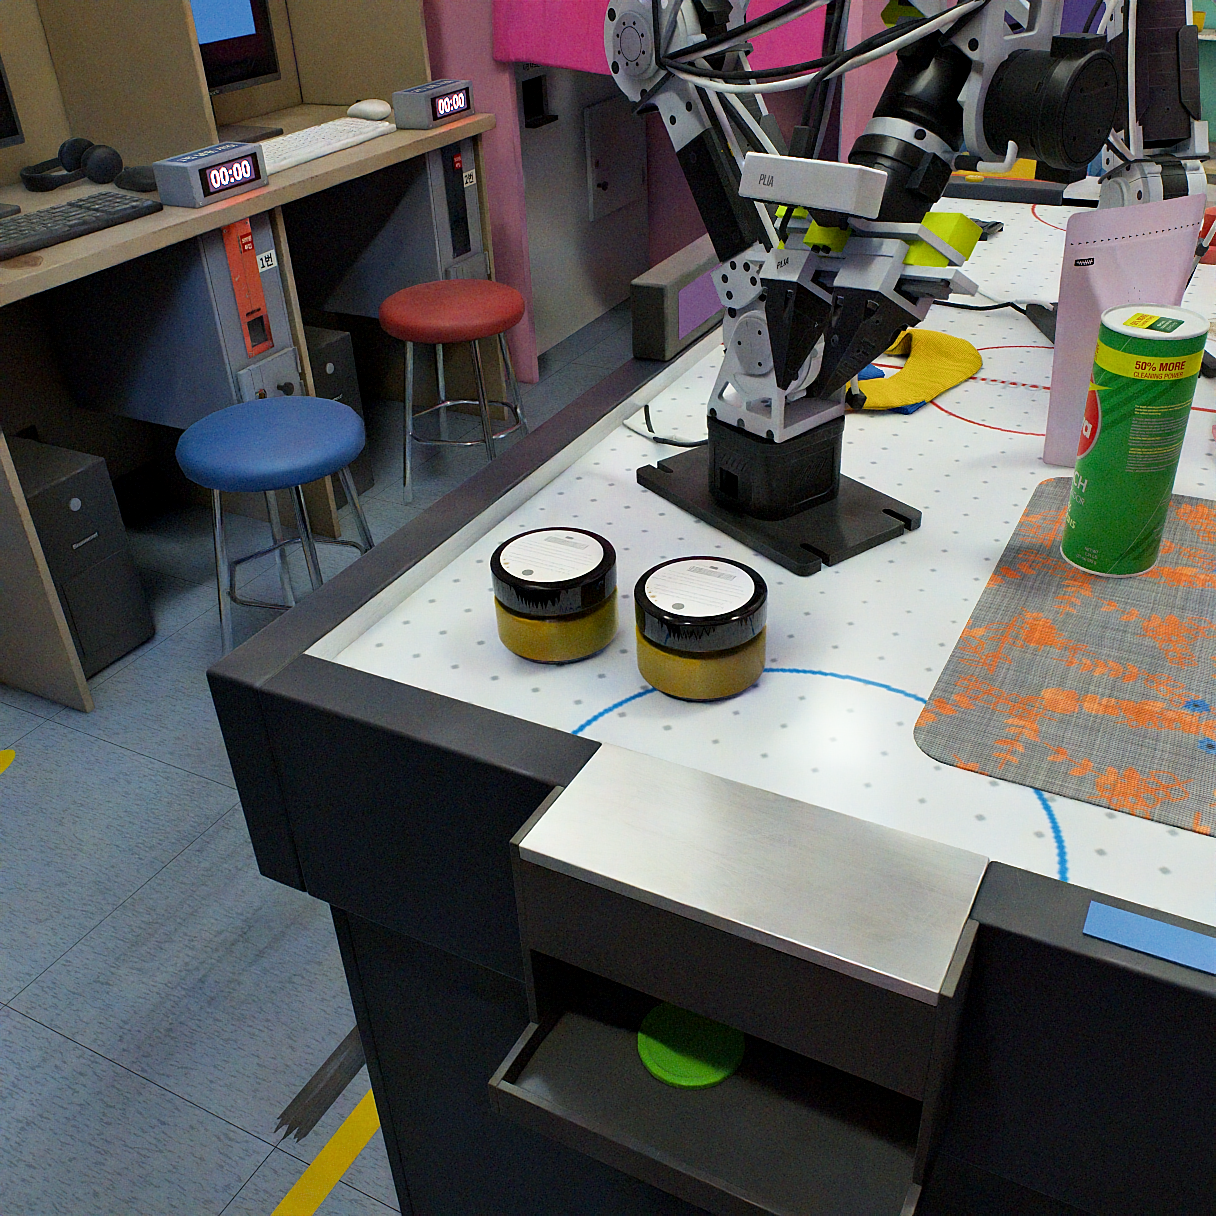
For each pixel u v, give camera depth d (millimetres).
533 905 651
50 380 2435
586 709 763
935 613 839
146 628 2247
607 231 3644
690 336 1238
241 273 2178
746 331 877
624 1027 721
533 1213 998
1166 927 563
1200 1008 538
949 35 671
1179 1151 586
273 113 2788
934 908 581
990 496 982
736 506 958
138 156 2300
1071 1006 573
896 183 714
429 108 2523
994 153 707
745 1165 643
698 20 838
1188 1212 603
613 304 3779
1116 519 842
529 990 693
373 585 862
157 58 2163
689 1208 879
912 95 713
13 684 2152
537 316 3397
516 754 694
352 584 864
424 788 730
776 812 643
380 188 2666
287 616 831
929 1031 554
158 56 2159
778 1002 595
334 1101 1408
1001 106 677
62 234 1892
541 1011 706
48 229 1896
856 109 2521
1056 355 974
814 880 600
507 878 735
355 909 836
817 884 598
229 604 2089
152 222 1980
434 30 2888
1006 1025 599
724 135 850
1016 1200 706
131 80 2216
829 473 949
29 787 1918
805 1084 683
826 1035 590
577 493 1019
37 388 2413
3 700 2123
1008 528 936
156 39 2143
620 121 3534
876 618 837
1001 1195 710
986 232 1578
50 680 2082
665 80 852
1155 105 1126
